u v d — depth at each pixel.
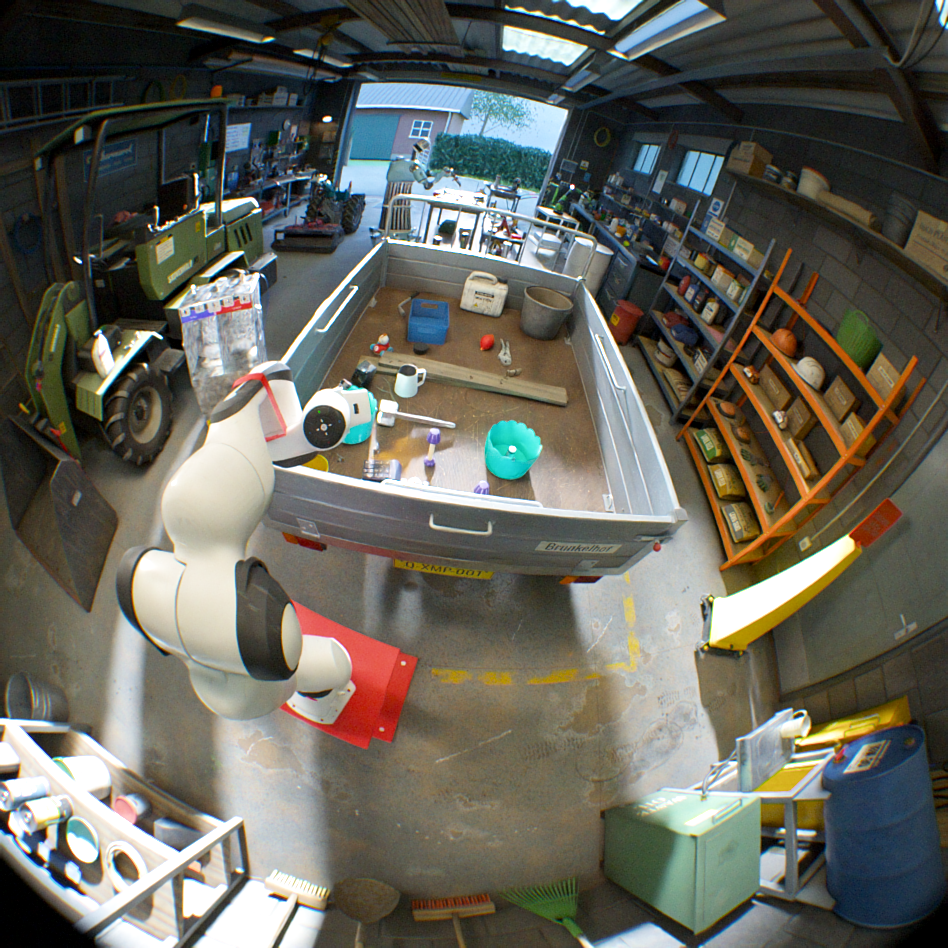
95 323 0.764
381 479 1.142
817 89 0.692
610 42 1.589
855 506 1.141
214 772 0.359
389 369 1.535
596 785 0.784
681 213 3.224
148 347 1.347
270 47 1.630
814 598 1.227
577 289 2.156
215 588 0.185
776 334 1.732
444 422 1.383
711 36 0.912
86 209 0.395
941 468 0.536
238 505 0.251
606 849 0.429
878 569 0.818
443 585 1.466
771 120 1.514
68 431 0.685
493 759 0.877
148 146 1.209
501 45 2.527
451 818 0.594
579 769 0.860
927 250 0.448
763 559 1.813
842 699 0.600
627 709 1.121
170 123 0.813
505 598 1.489
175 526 0.189
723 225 2.223
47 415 0.576
